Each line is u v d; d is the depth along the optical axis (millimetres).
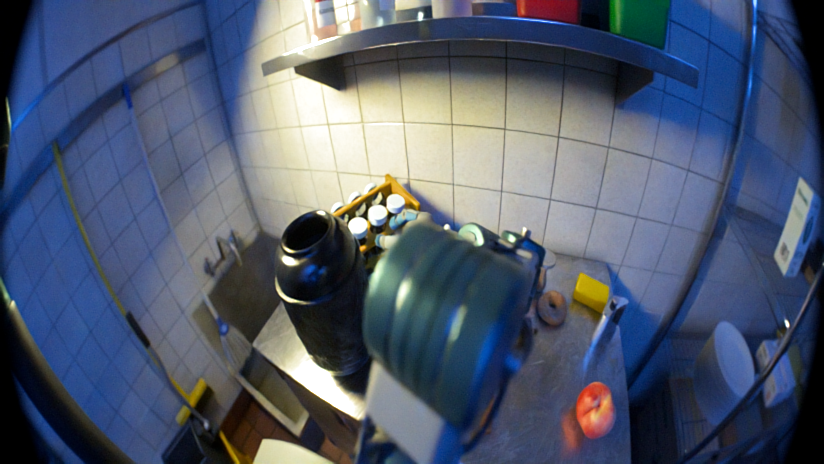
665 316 639
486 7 513
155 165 750
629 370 822
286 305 418
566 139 591
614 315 480
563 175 636
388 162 852
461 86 648
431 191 839
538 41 333
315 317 414
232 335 1158
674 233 521
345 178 960
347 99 799
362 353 508
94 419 328
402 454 164
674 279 571
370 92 758
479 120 672
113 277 555
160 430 697
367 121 810
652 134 462
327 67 708
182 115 852
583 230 676
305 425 1067
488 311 125
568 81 524
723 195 359
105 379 446
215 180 1094
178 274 908
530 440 404
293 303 404
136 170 655
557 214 694
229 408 1180
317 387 540
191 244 980
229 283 1218
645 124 463
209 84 965
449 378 125
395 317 147
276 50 805
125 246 621
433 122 728
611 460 316
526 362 526
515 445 405
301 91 852
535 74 555
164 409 749
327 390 535
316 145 942
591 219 650
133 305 653
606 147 546
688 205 464
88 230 429
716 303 488
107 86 440
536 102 585
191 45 803
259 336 648
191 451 701
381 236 579
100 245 491
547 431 407
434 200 850
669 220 518
